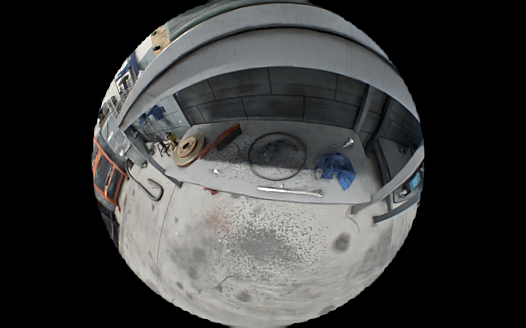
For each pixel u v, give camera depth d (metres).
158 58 0.071
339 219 0.560
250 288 0.395
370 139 0.642
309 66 0.093
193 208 0.768
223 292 0.370
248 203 0.743
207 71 0.118
